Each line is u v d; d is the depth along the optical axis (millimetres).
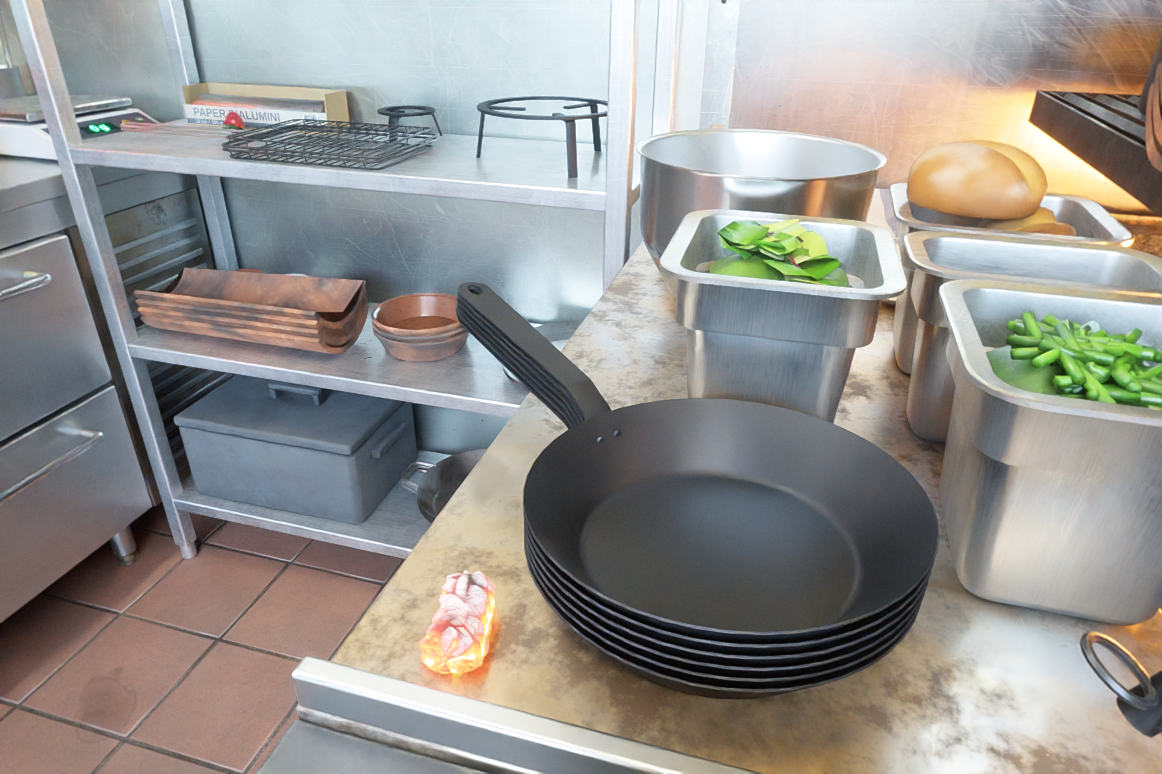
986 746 367
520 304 1680
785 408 504
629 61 1037
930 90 1277
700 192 678
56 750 1375
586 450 484
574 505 458
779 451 499
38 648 1581
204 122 1570
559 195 1152
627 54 1033
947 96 1274
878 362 736
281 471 1645
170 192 1679
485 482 552
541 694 390
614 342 768
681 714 380
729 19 1310
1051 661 413
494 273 1663
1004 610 447
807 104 1339
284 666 1548
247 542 1884
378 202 1663
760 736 370
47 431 1449
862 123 1328
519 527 508
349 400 1733
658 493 488
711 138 851
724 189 666
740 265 555
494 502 532
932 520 395
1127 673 407
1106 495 389
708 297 518
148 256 1653
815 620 386
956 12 1218
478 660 397
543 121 1482
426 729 359
